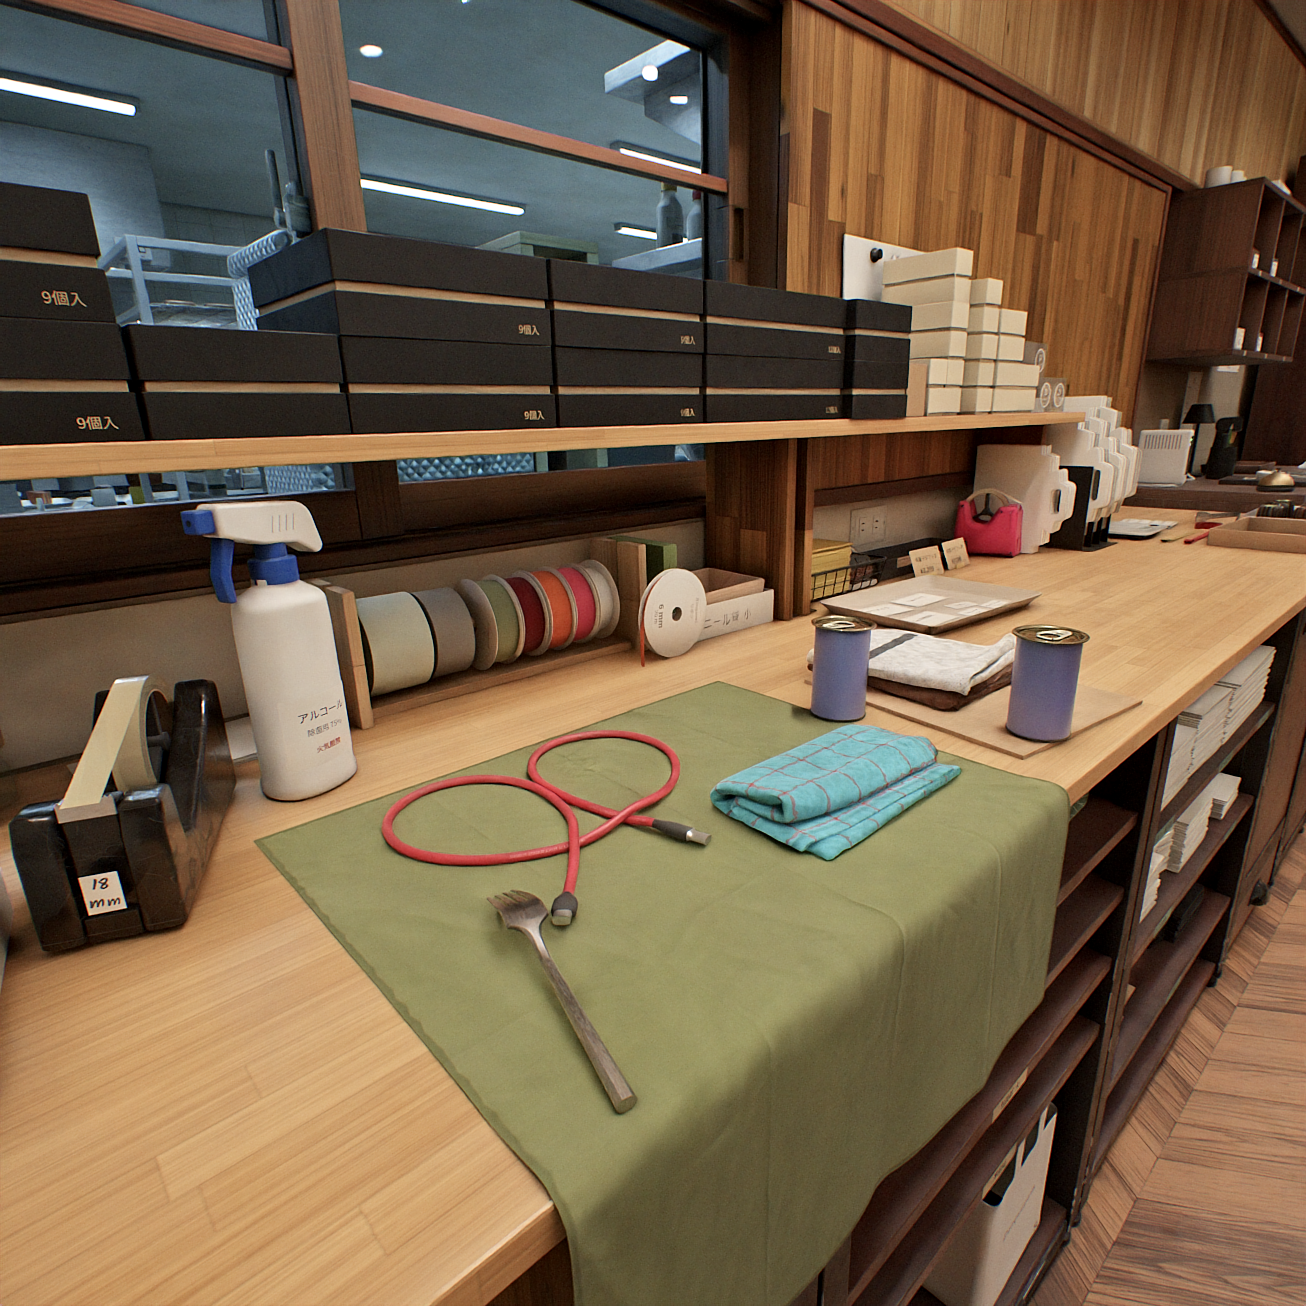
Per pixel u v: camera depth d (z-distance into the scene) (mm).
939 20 1303
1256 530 1763
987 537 1539
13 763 672
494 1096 337
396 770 658
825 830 522
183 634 739
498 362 670
